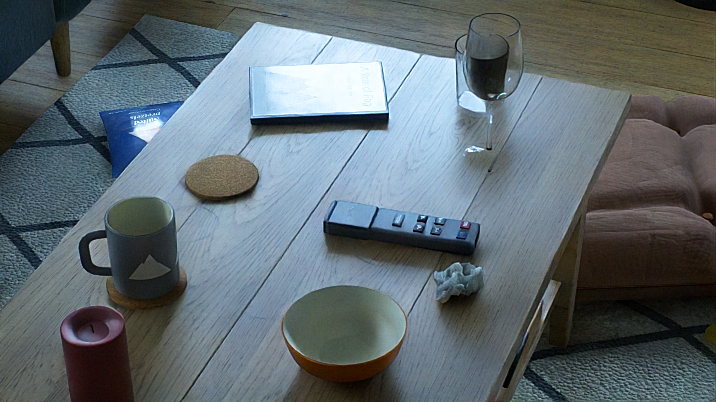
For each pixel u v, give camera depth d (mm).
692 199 2573
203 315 1856
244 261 1938
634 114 2764
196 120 2194
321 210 2022
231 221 2004
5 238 2693
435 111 2208
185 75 3116
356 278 1909
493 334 1824
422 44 3225
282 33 2386
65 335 1661
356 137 2157
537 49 3205
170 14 3334
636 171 2596
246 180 2066
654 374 2404
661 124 2777
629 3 3357
